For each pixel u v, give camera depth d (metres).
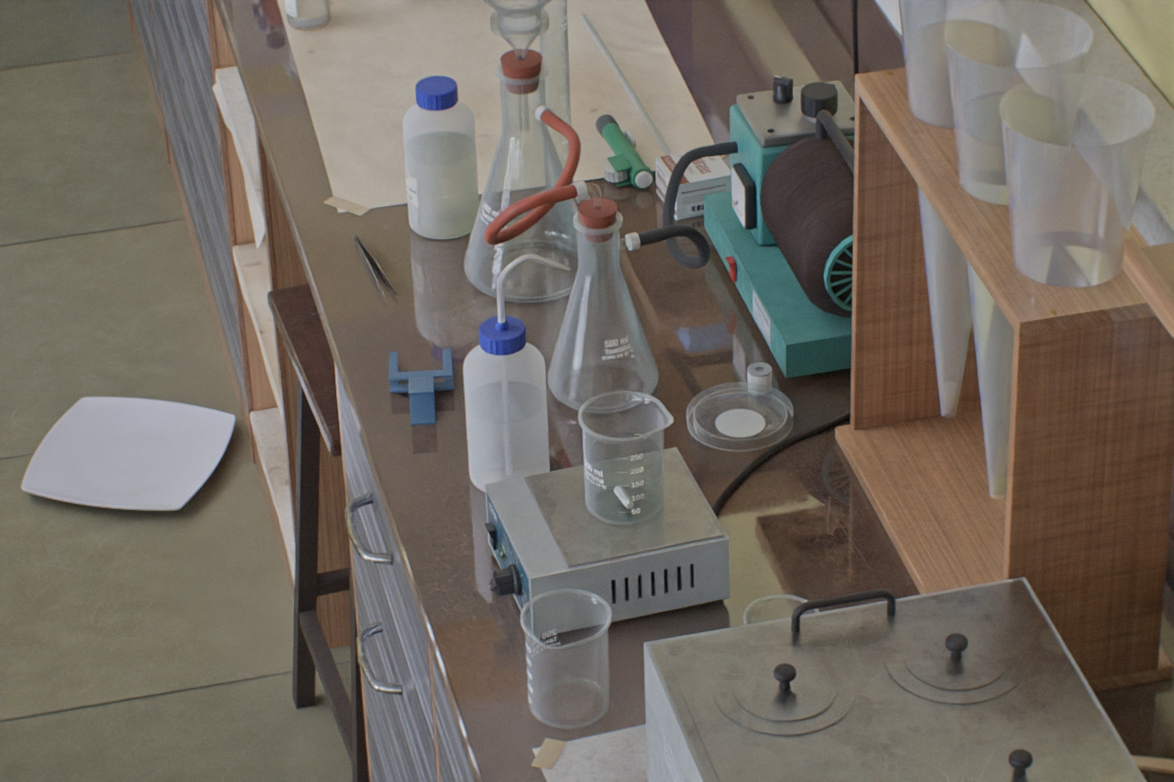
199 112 4.770
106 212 5.404
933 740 2.575
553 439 3.215
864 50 3.806
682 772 2.617
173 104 5.226
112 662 4.419
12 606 4.528
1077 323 2.658
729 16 3.940
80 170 5.521
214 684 4.374
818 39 3.885
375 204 3.596
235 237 4.592
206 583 4.559
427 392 3.226
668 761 2.664
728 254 3.427
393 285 3.459
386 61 3.869
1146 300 2.516
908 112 2.934
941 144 2.884
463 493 3.144
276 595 4.531
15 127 5.650
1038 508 2.747
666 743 2.660
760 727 2.591
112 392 4.961
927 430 3.184
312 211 3.590
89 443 4.834
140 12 5.631
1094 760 2.549
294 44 3.912
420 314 3.410
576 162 3.276
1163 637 2.930
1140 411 2.719
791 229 3.268
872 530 3.076
